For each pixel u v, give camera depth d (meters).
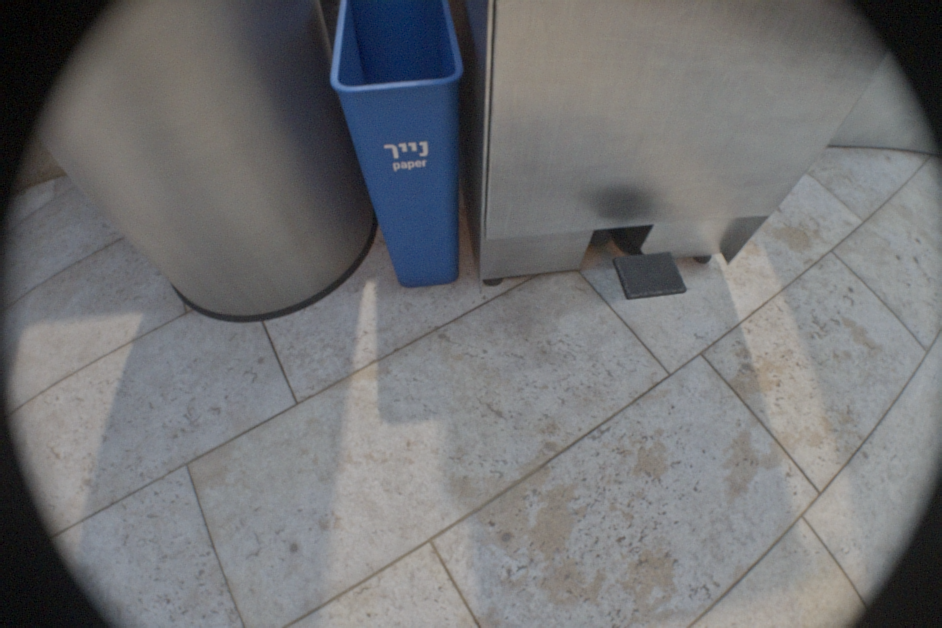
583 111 0.419
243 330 0.684
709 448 0.605
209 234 0.514
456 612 0.501
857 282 0.761
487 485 0.577
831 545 0.533
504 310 0.713
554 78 0.382
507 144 0.443
